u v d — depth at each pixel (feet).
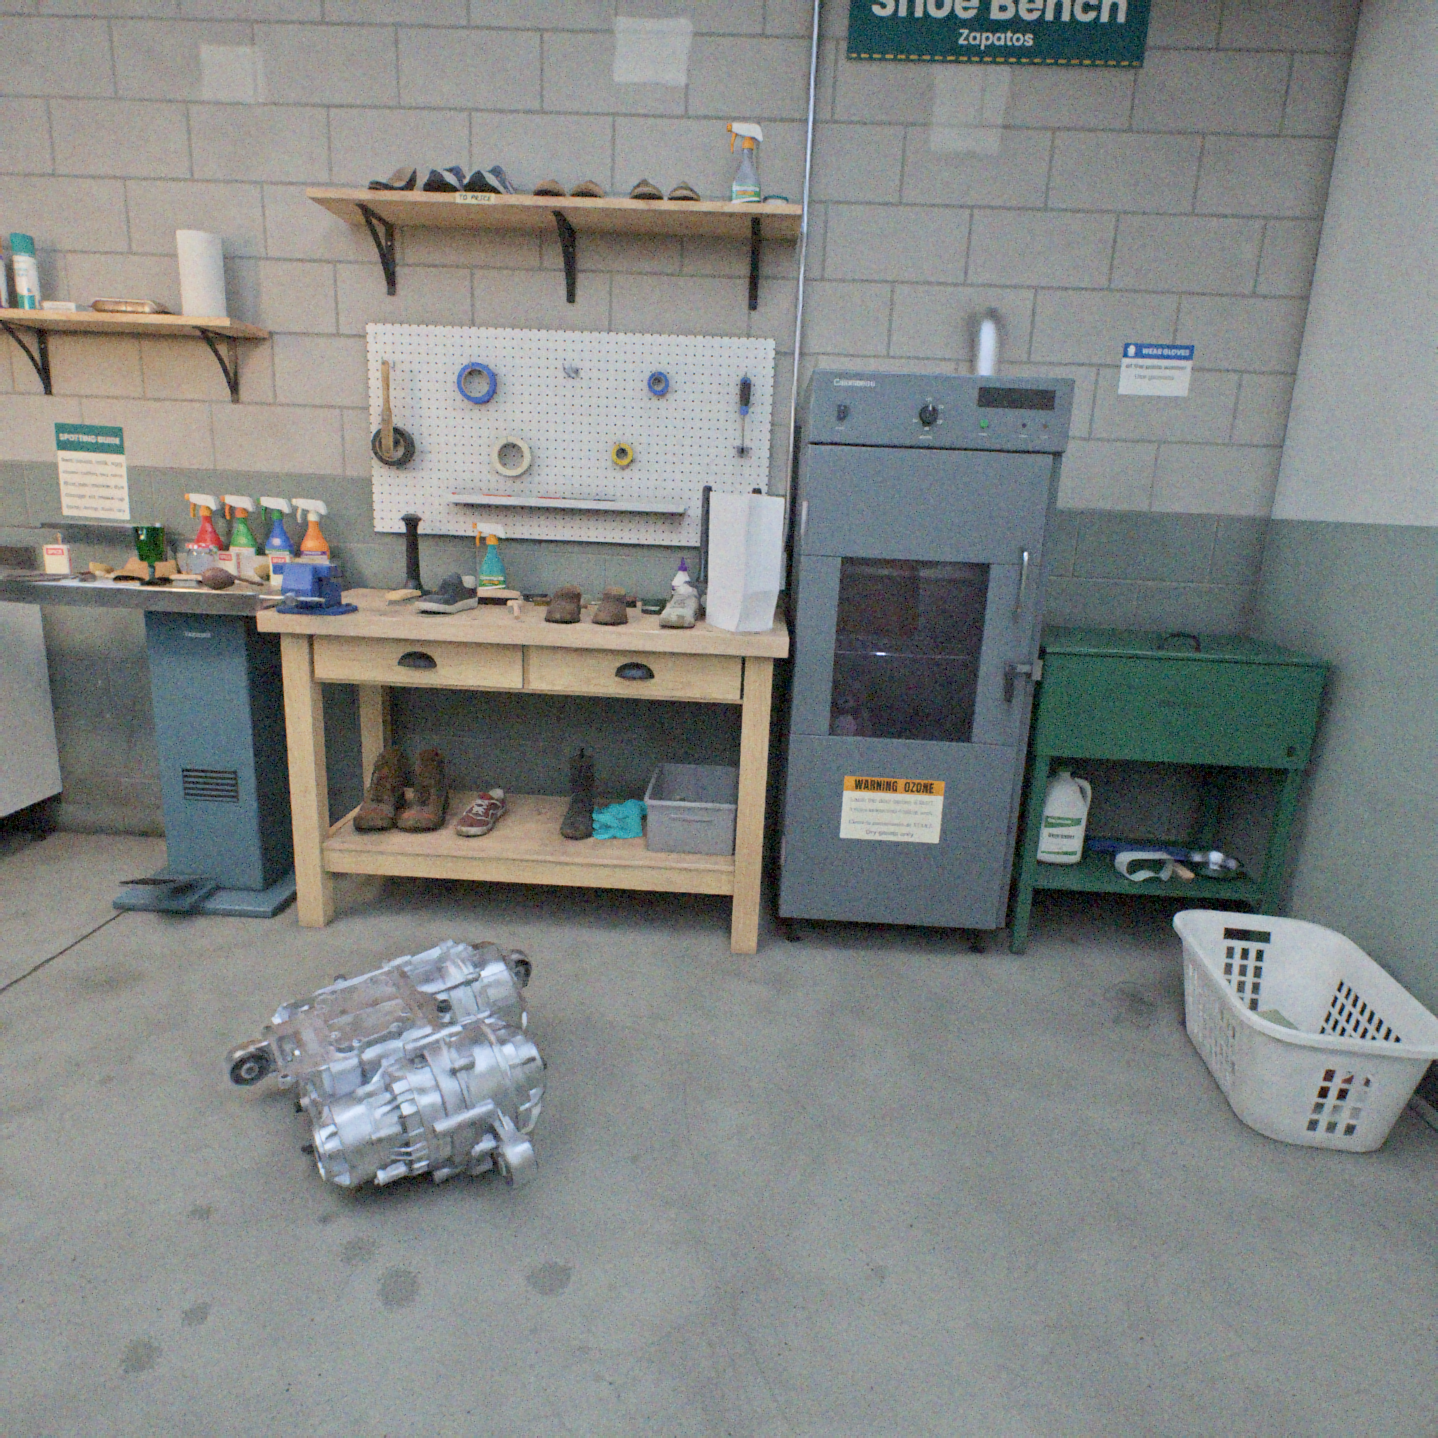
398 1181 5.594
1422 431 7.220
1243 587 9.453
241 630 8.546
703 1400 4.332
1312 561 8.554
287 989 7.615
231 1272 4.908
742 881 8.379
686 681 8.021
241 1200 5.395
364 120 8.825
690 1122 6.231
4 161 9.046
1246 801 9.462
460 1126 5.273
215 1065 6.604
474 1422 4.183
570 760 9.369
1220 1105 6.659
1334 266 8.462
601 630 7.766
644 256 8.987
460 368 9.217
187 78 8.809
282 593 7.637
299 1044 5.608
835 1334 4.703
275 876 9.366
